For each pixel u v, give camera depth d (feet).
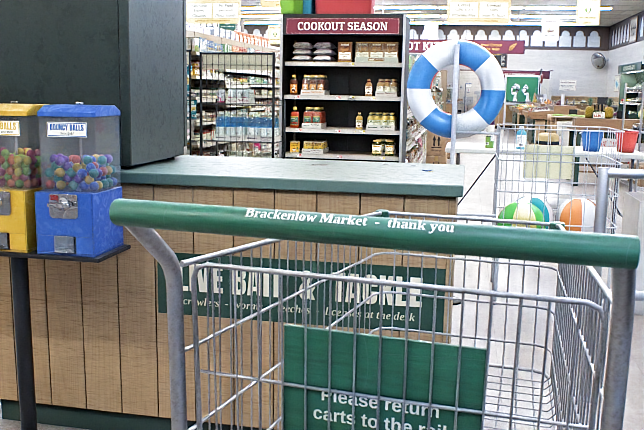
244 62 19.307
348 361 3.104
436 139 32.115
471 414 2.965
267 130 20.112
